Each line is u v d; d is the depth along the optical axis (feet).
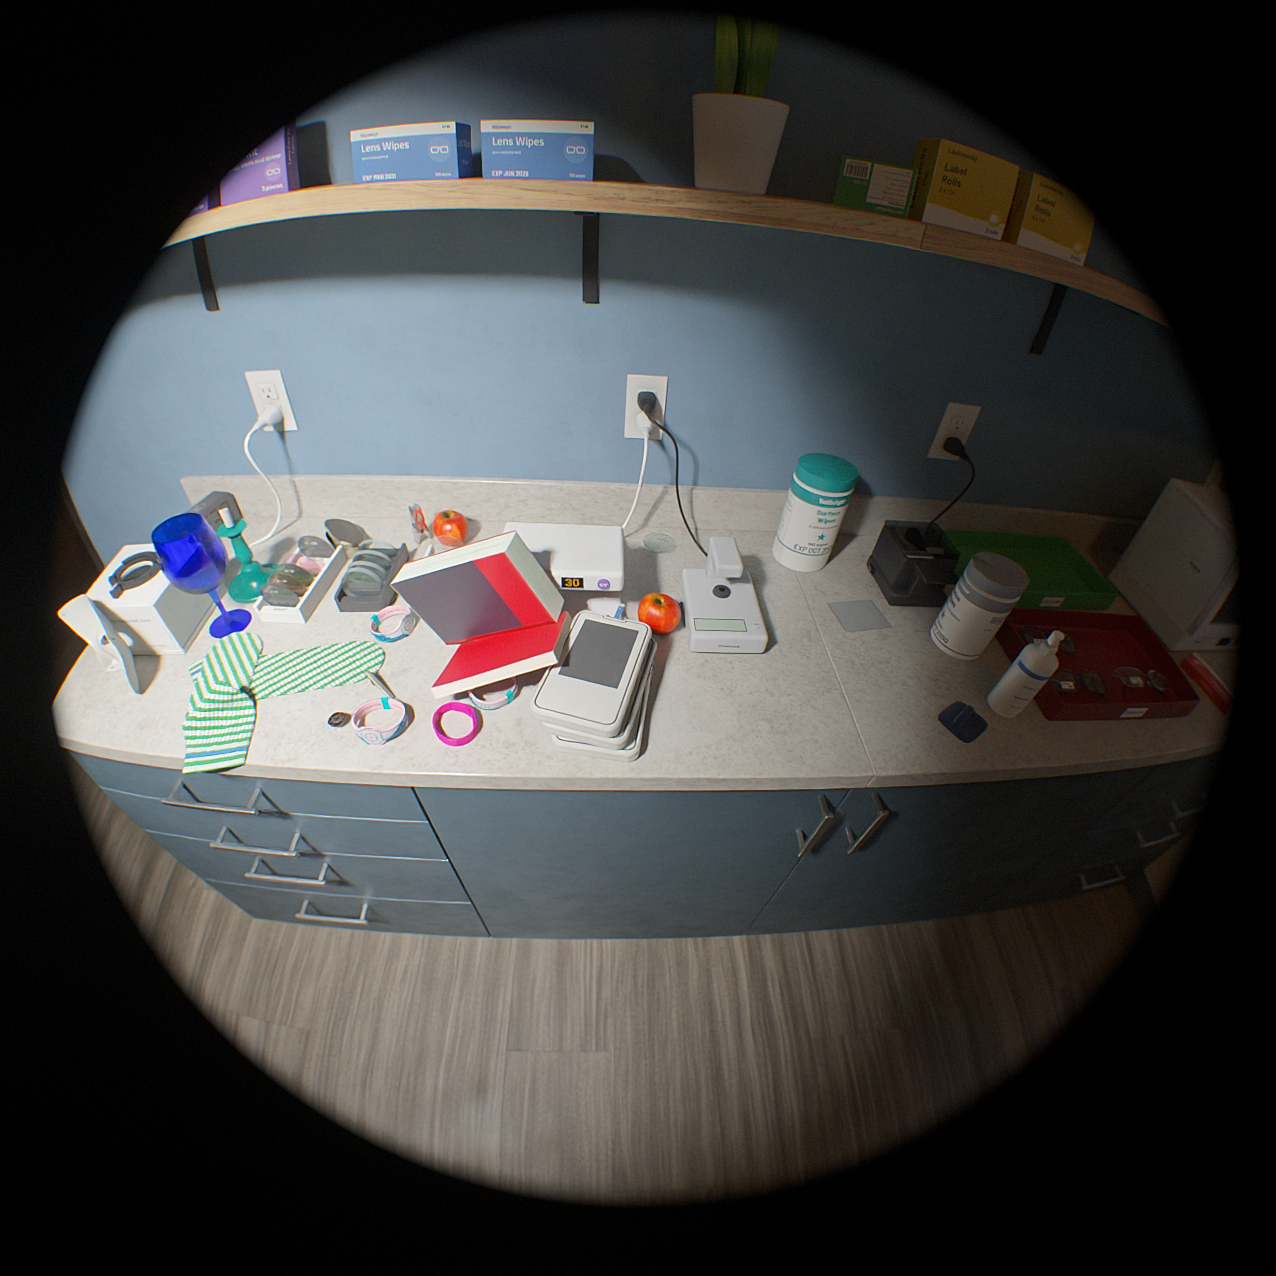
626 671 2.196
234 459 3.072
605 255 2.460
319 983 3.732
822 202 2.307
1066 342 2.732
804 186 2.260
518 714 2.302
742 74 1.650
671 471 3.284
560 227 2.364
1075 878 3.852
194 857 2.922
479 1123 3.159
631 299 2.606
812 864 3.036
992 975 4.060
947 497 3.467
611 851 2.776
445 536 3.064
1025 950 4.207
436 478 3.211
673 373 2.874
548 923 3.652
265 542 3.102
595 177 2.224
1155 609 3.007
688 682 2.505
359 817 2.463
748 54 1.566
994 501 3.493
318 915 3.606
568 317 2.654
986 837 2.960
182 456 3.022
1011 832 2.946
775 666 2.622
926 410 3.043
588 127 1.744
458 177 1.828
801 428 3.115
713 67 1.916
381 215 2.266
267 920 4.028
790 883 3.245
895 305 2.635
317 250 2.338
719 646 2.587
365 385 2.832
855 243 2.431
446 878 3.017
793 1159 3.056
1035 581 3.332
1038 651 2.240
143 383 2.667
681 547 3.340
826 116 2.048
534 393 2.921
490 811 2.426
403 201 1.692
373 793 2.297
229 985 3.559
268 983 3.652
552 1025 3.723
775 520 3.489
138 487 3.136
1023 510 3.485
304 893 3.268
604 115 2.049
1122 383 2.881
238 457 3.065
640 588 3.007
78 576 7.019
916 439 3.174
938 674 2.652
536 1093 3.361
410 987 3.816
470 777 2.079
